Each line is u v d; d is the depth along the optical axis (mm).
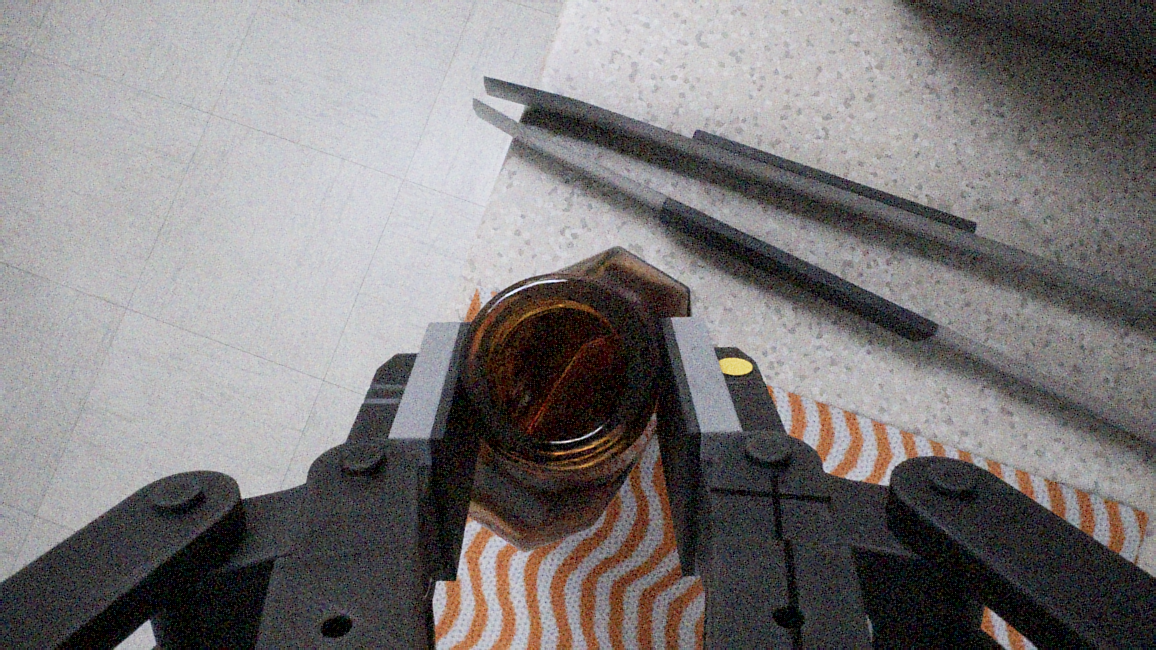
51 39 1291
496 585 265
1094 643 71
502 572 265
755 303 276
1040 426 266
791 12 291
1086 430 265
